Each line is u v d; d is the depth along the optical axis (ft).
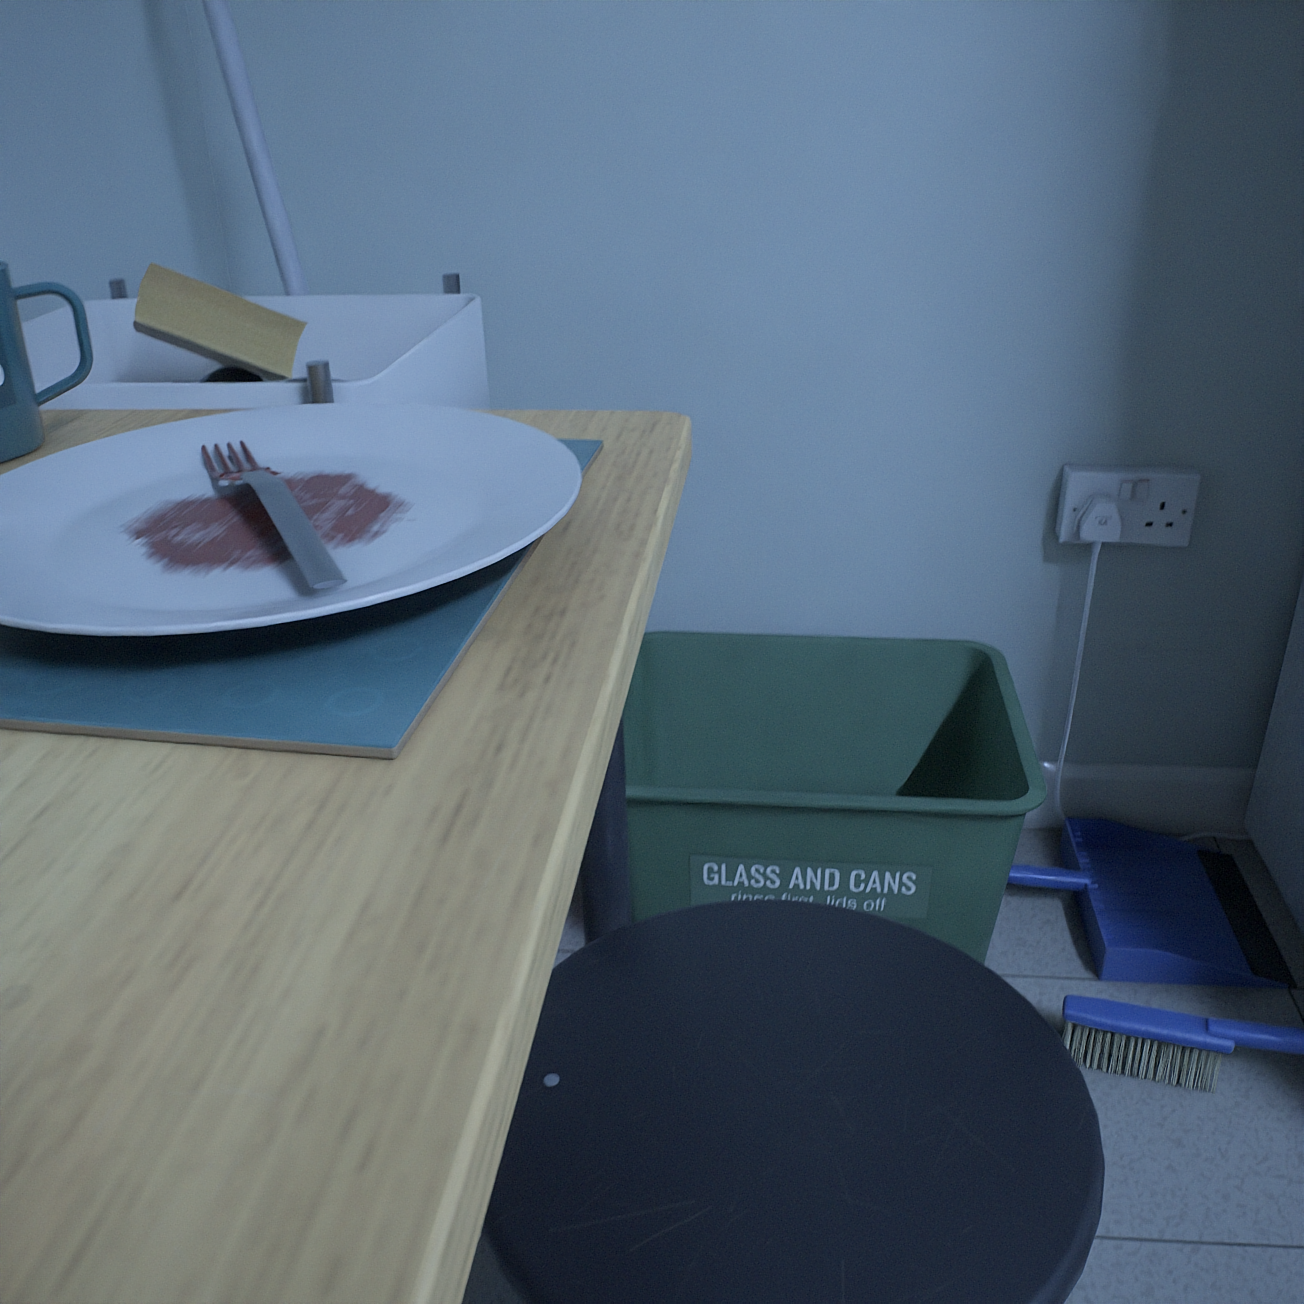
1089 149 3.926
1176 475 4.280
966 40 3.821
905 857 3.830
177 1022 0.832
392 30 3.998
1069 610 4.678
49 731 1.194
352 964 0.884
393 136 4.156
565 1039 2.087
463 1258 0.714
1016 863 4.876
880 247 4.146
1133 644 4.712
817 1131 1.895
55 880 0.979
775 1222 1.746
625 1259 1.697
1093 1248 3.287
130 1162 0.723
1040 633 4.736
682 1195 1.793
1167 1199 3.420
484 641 1.363
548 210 4.215
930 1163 1.833
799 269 4.211
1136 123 3.873
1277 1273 3.188
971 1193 1.781
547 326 4.403
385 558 1.471
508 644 1.355
